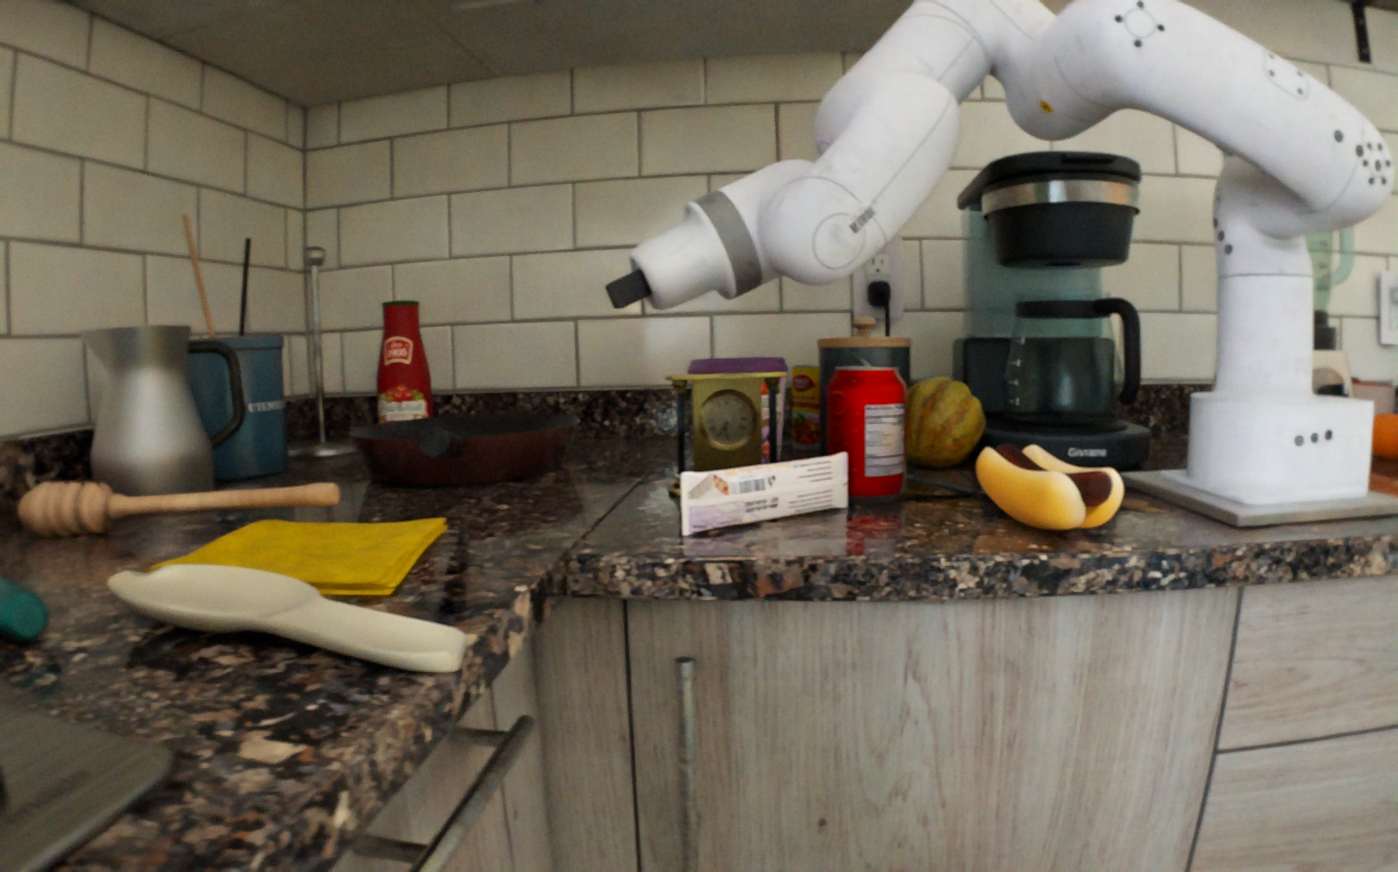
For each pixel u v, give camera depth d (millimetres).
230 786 201
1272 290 490
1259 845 477
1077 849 496
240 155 967
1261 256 494
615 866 543
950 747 499
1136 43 390
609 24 896
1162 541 443
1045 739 490
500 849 443
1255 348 504
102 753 199
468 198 1099
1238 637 464
